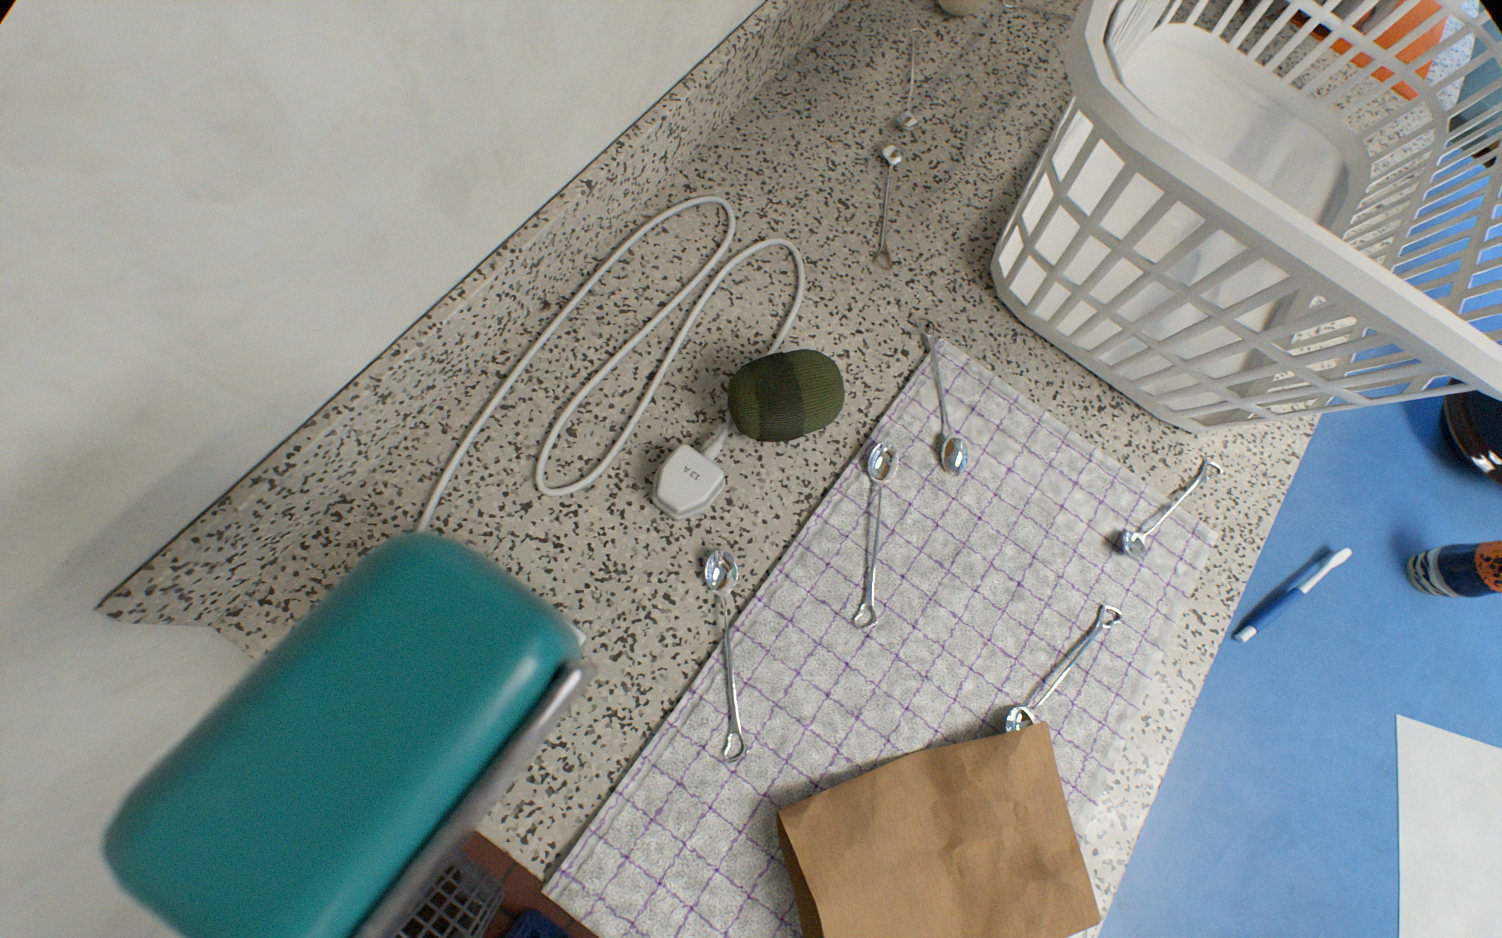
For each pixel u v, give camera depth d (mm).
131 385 274
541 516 444
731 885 396
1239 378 444
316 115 267
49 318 234
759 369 438
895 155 563
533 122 376
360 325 361
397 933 821
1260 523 529
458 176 353
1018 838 417
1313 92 683
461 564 173
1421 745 683
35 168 204
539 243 432
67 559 302
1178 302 421
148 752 455
